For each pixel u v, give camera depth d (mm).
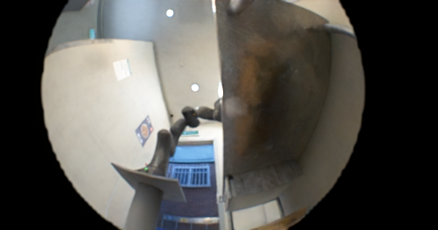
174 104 2380
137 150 1156
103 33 1805
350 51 118
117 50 990
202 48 1981
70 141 332
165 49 1988
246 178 413
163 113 2168
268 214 538
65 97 367
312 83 285
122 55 1081
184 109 919
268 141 368
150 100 1708
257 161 412
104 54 799
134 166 1007
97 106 701
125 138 999
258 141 366
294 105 314
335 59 228
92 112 634
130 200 675
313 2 235
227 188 383
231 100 308
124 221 330
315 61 258
